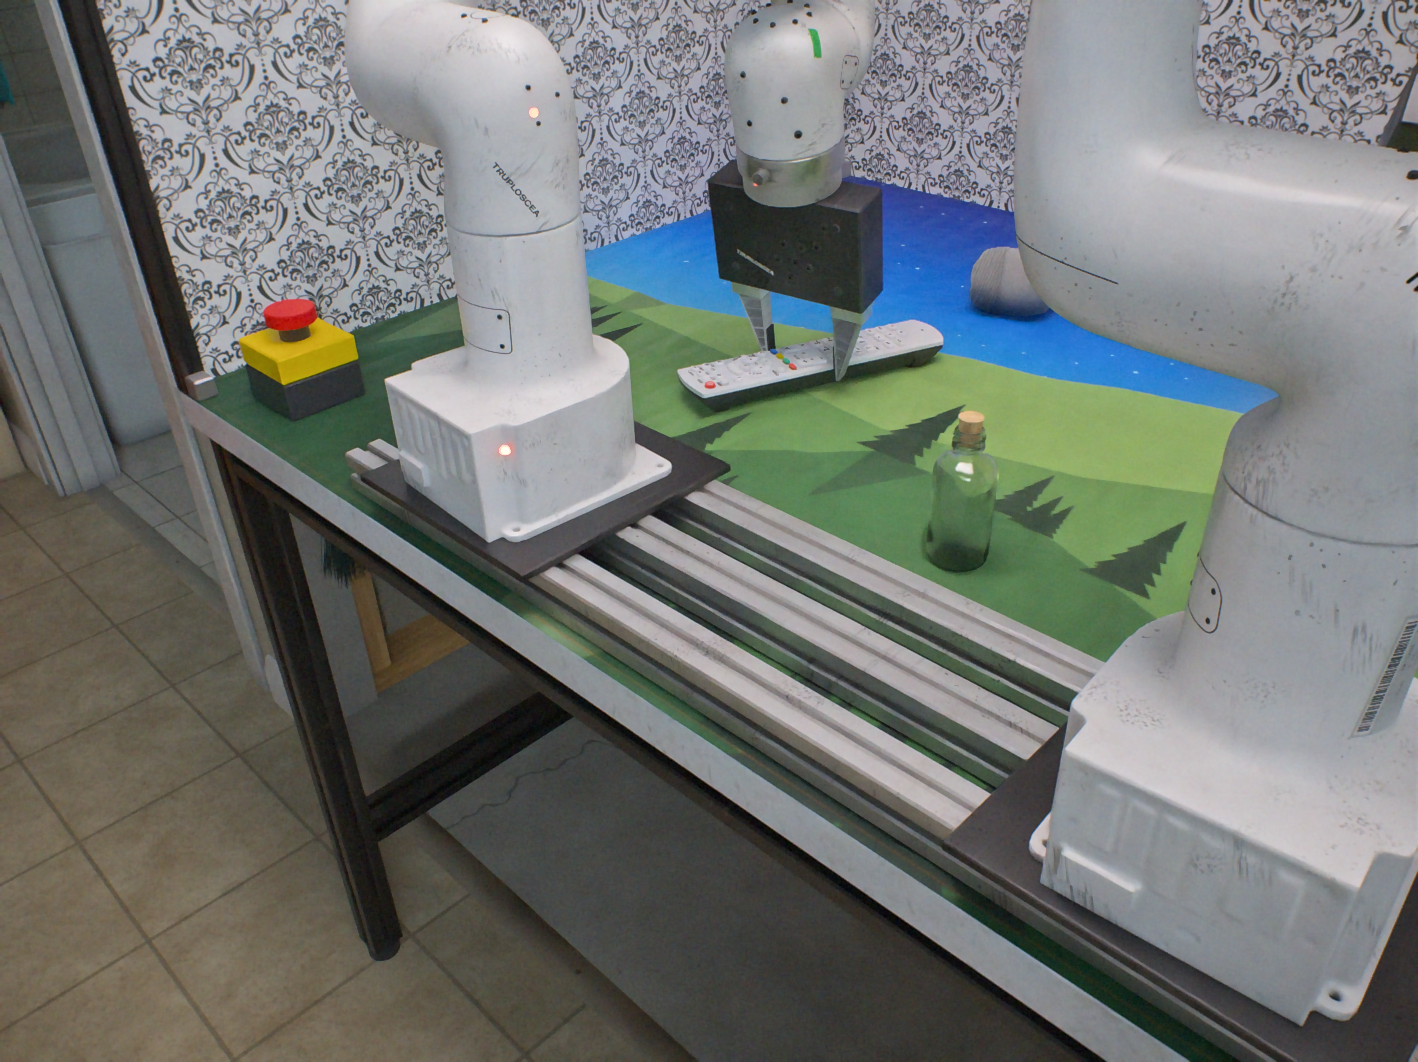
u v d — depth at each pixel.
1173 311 0.377
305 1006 1.324
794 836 0.579
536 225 0.649
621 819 1.553
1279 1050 0.408
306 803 1.593
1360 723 0.406
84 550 2.155
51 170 3.242
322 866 1.498
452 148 0.628
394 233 1.078
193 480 1.605
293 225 1.004
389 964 1.369
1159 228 0.371
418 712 1.746
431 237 1.108
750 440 0.879
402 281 1.103
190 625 1.948
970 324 1.056
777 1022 1.290
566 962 1.361
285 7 0.932
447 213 0.661
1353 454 0.353
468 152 0.623
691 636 0.628
